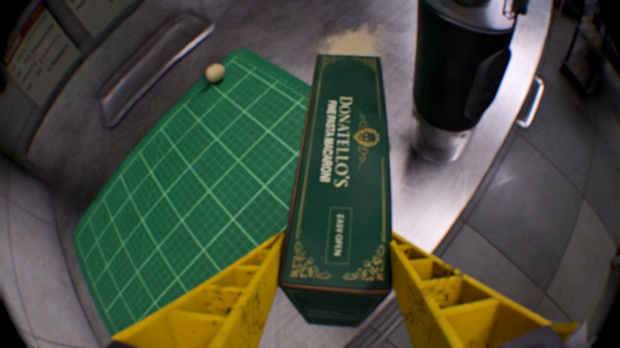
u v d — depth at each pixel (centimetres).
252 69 40.3
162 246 31.7
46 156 43.6
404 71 35.0
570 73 117.0
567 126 106.1
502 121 29.2
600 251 73.8
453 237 103.3
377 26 39.5
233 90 39.3
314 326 25.1
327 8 43.7
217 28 48.2
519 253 92.5
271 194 31.5
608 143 91.7
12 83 26.9
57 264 35.2
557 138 105.8
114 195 37.0
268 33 43.7
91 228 35.7
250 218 30.8
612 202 79.2
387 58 36.4
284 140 33.9
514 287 87.3
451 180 28.1
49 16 27.1
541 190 99.5
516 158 108.7
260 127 35.5
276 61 40.3
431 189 28.2
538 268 86.7
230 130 36.4
